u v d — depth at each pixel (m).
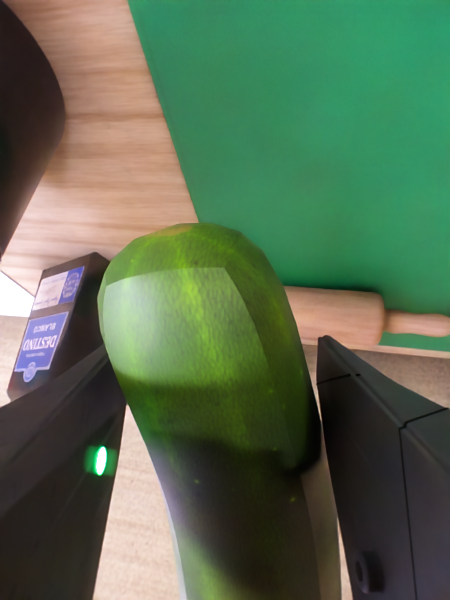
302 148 0.204
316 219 0.250
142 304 0.066
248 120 0.195
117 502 0.402
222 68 0.174
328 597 0.096
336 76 0.168
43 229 0.321
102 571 0.375
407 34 0.149
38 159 0.190
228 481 0.078
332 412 0.086
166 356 0.067
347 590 0.338
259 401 0.072
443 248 0.253
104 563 0.378
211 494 0.080
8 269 0.399
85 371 0.076
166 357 0.067
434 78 0.162
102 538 0.081
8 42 0.164
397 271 0.283
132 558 0.376
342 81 0.170
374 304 0.291
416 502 0.053
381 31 0.150
